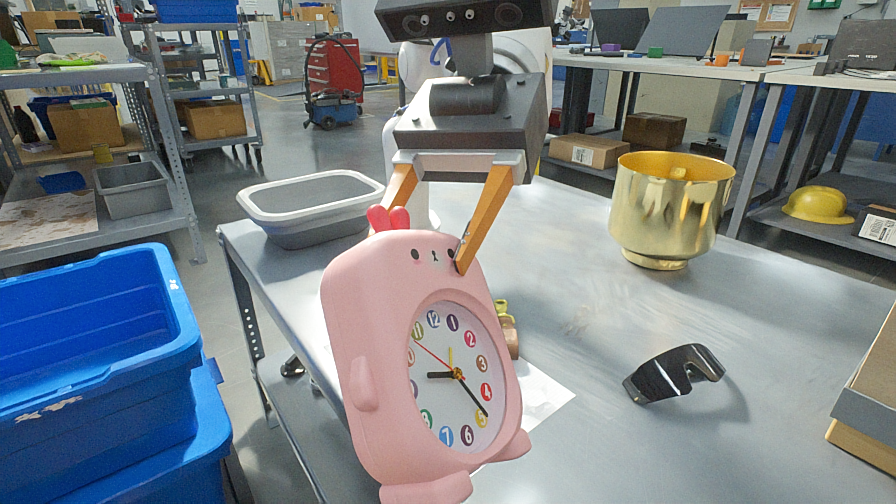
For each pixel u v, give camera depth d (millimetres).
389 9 312
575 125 3516
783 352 650
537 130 329
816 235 1996
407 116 339
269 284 829
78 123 3304
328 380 605
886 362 422
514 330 652
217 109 3510
